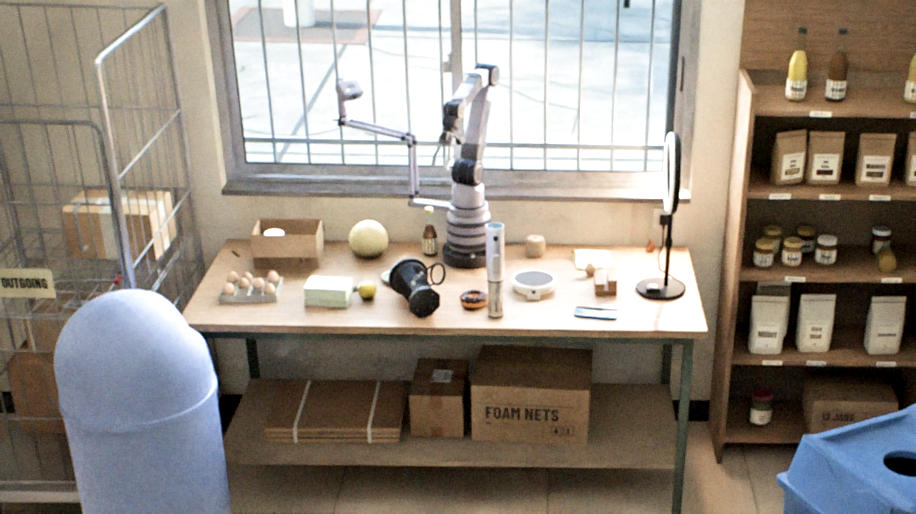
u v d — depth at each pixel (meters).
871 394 4.990
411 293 4.290
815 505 3.536
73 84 4.601
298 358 5.159
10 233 4.758
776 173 4.530
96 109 4.646
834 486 3.462
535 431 4.689
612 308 4.413
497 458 4.620
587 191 4.864
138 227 4.487
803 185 4.566
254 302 4.386
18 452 4.682
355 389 4.913
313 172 4.894
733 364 5.178
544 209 4.860
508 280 4.602
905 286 5.018
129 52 4.494
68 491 4.466
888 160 4.509
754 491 4.866
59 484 4.450
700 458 5.068
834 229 4.895
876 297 4.791
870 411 4.959
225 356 5.150
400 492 4.804
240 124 4.798
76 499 4.475
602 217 4.880
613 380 5.233
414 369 5.192
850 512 3.412
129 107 4.588
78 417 3.763
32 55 4.549
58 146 4.712
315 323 4.253
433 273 4.641
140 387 3.699
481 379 4.649
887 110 4.365
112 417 3.726
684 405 4.449
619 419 4.889
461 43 4.635
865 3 4.468
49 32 4.457
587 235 4.916
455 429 4.726
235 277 4.460
